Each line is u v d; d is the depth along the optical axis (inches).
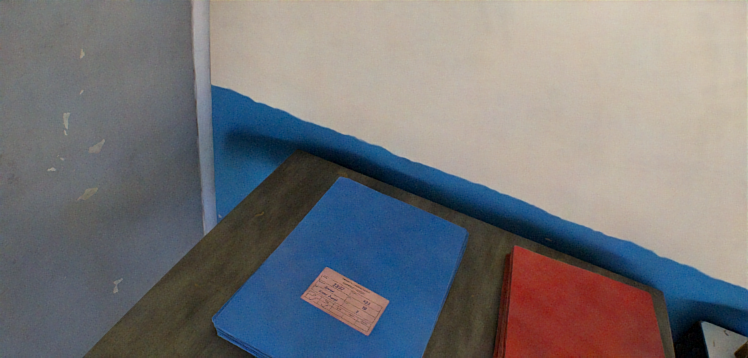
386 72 28.44
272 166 36.46
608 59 23.50
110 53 23.73
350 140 32.32
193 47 30.42
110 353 18.25
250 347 19.69
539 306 24.17
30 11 18.13
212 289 22.19
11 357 23.33
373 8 26.48
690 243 27.43
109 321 32.06
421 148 30.61
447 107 28.30
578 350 22.26
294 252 23.86
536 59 24.85
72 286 27.03
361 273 23.71
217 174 39.36
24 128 20.08
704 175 24.86
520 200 30.14
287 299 21.43
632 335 23.75
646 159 25.65
